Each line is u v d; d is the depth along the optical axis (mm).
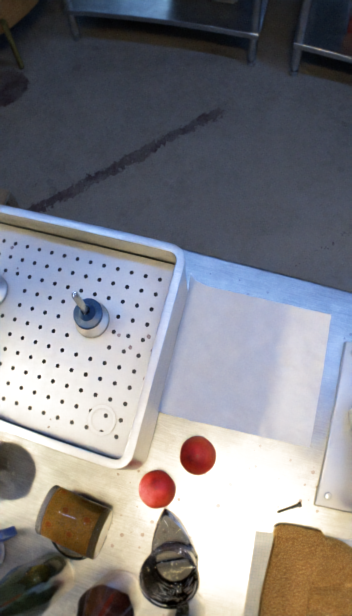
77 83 2031
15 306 688
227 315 805
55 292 692
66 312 683
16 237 722
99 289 692
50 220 683
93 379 653
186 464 696
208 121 1938
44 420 637
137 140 1919
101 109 1977
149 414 645
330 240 1761
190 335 795
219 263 834
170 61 2052
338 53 1801
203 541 698
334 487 703
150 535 703
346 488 702
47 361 662
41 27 2170
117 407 641
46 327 677
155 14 1892
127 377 652
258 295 815
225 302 812
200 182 1848
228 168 1865
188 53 2065
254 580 676
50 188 1864
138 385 649
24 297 692
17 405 644
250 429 748
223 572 683
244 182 1844
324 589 633
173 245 665
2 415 640
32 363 661
